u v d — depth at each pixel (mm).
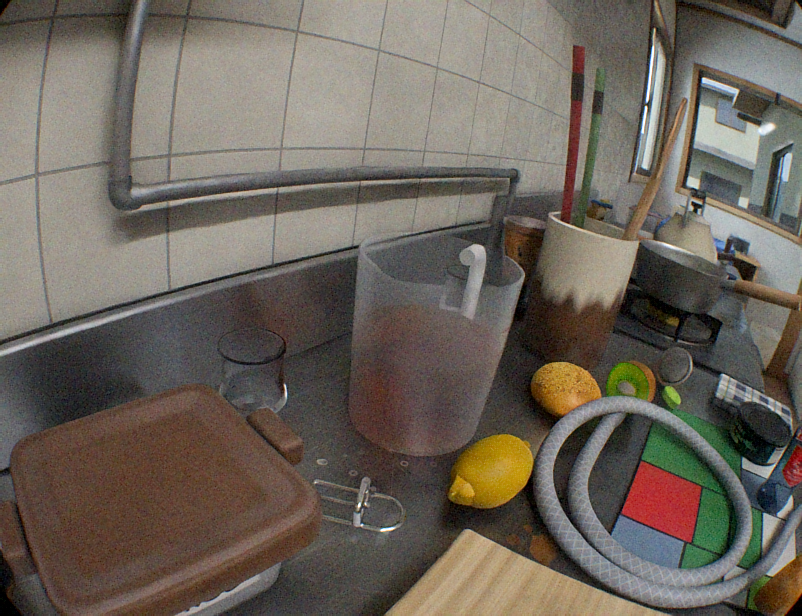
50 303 229
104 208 245
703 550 235
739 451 346
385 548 245
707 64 2228
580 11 753
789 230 2184
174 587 118
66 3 155
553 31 678
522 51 612
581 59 380
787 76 1817
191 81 261
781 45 1751
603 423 365
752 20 1786
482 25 505
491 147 636
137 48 193
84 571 108
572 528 251
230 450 196
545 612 180
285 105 337
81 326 245
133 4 177
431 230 585
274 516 161
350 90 385
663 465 334
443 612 180
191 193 270
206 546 138
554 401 390
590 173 494
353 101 394
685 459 341
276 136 343
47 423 232
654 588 198
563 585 197
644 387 386
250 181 305
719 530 252
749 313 2495
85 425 176
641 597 198
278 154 352
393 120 448
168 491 162
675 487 306
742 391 433
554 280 468
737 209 2437
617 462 341
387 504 281
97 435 178
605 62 987
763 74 1953
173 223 297
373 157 447
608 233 512
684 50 2304
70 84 188
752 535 239
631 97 1362
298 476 185
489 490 263
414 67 440
